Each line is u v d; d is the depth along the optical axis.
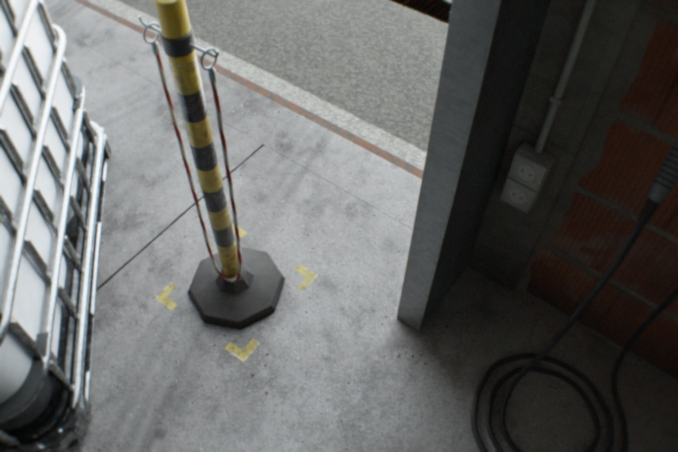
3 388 1.200
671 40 1.011
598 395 1.576
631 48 1.073
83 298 1.633
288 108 2.303
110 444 1.497
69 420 1.425
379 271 1.843
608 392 1.596
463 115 1.055
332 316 1.744
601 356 1.665
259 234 1.926
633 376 1.624
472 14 0.899
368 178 2.080
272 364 1.648
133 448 1.493
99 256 1.865
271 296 1.747
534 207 1.501
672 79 1.060
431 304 1.650
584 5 1.059
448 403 1.581
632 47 1.070
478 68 0.963
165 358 1.654
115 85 2.392
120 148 2.165
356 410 1.569
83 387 1.577
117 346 1.673
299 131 2.223
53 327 1.359
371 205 2.005
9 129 1.315
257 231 1.933
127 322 1.722
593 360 1.657
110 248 1.885
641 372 1.631
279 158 2.136
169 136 2.204
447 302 1.776
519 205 1.454
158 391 1.593
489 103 1.087
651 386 1.604
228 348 1.675
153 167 2.105
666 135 1.148
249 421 1.546
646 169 1.232
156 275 1.824
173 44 1.058
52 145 1.603
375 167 2.113
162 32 1.052
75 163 1.768
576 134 1.269
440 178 1.209
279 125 2.243
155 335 1.697
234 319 1.699
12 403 1.222
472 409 1.560
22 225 1.265
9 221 1.235
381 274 1.836
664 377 1.620
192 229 1.936
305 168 2.107
